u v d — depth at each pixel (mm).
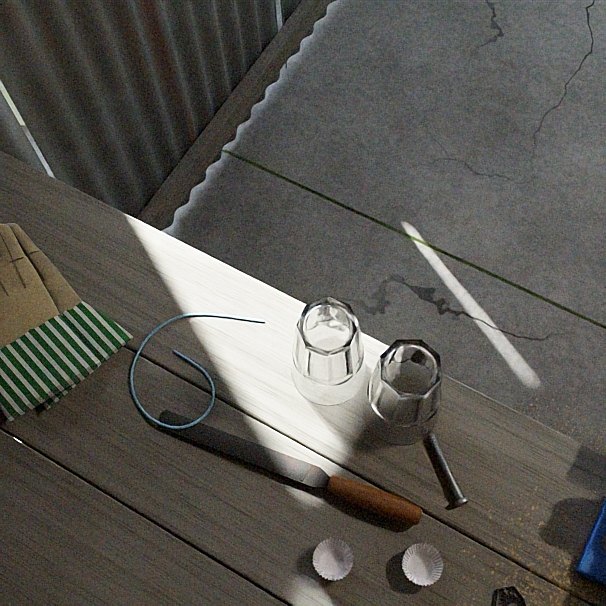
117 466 859
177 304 938
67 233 985
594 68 2196
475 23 2280
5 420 858
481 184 2051
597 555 789
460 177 2062
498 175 2061
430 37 2264
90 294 948
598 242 1967
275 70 2058
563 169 2061
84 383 901
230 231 2019
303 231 2012
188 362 907
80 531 831
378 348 905
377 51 2250
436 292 1926
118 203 1760
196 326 925
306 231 2011
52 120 1411
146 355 913
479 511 825
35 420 884
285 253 1987
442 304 1912
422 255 1970
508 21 2279
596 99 2151
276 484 844
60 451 868
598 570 783
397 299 1922
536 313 1893
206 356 909
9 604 803
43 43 1310
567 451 848
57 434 877
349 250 1984
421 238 1991
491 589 792
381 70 2220
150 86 1634
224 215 2040
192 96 1835
